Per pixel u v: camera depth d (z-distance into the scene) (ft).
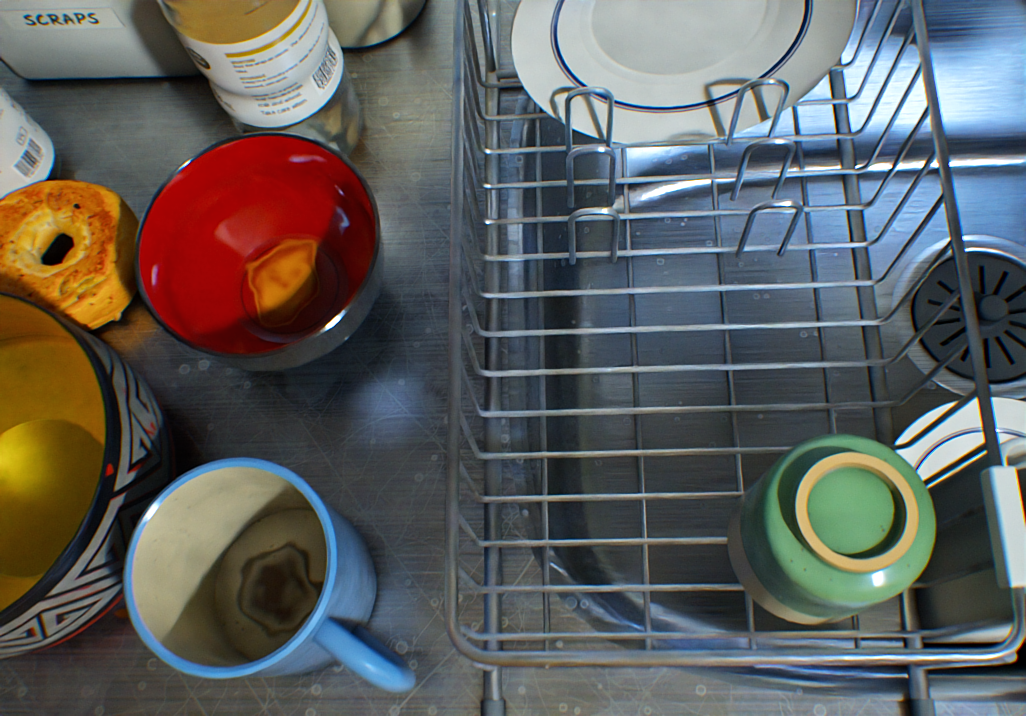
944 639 1.378
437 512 1.488
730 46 1.478
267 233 1.604
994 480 1.098
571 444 2.077
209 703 1.423
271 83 1.428
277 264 1.576
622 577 2.004
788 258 2.210
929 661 1.051
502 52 1.750
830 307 2.163
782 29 1.429
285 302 1.553
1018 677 1.369
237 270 1.594
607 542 1.411
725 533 2.022
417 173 1.683
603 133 1.603
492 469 1.472
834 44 1.417
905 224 2.213
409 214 1.659
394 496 1.501
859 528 1.141
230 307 1.569
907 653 1.053
